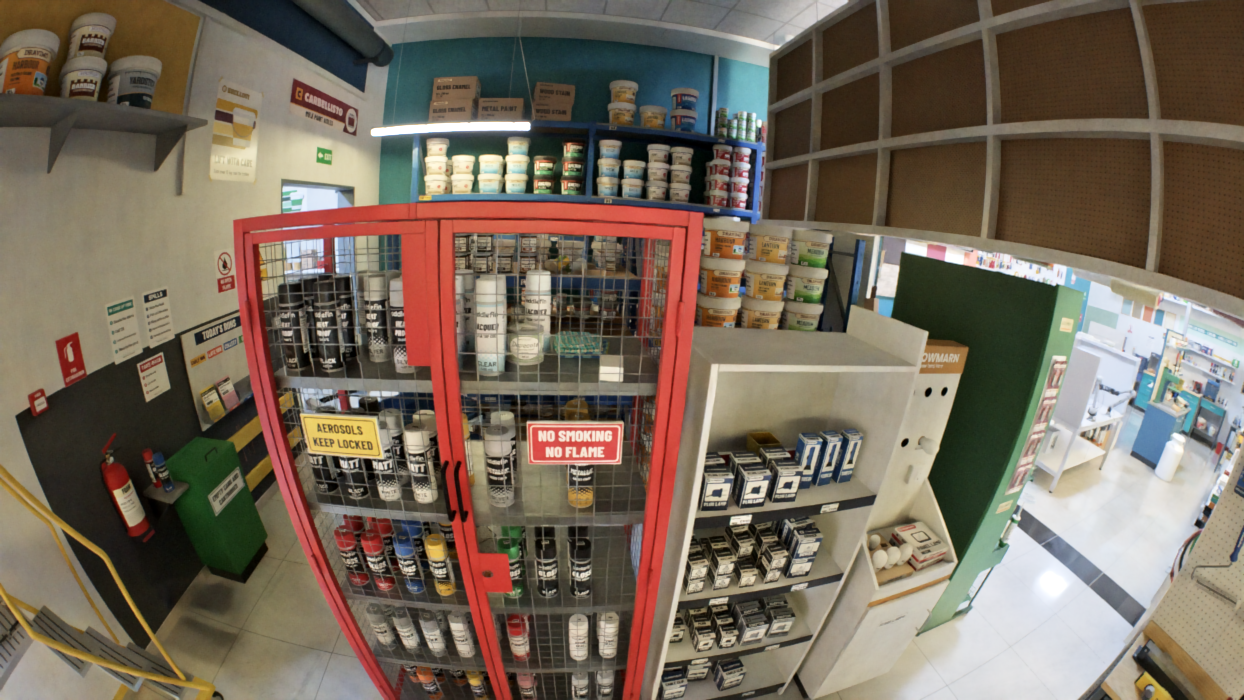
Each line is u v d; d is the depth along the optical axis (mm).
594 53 4235
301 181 2728
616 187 4250
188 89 1237
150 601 1044
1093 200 1042
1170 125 529
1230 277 433
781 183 3944
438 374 826
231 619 1391
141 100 807
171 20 878
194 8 976
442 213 731
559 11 3543
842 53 2677
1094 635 1264
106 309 1006
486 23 3606
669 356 886
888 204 2478
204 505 1453
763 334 1246
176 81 1121
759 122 4403
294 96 2316
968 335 1656
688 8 3371
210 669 1058
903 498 1541
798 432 1455
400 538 1048
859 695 1453
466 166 3959
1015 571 2039
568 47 4168
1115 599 1434
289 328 808
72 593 553
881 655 1393
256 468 2272
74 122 494
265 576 1764
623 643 1364
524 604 1122
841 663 1334
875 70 2318
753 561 1331
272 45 1803
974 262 4542
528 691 1320
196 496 1431
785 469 1118
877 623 1270
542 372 877
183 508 1436
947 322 1792
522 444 1349
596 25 3778
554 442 914
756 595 1219
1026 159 1366
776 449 1228
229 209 1907
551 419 2912
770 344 1138
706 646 1325
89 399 899
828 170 3137
